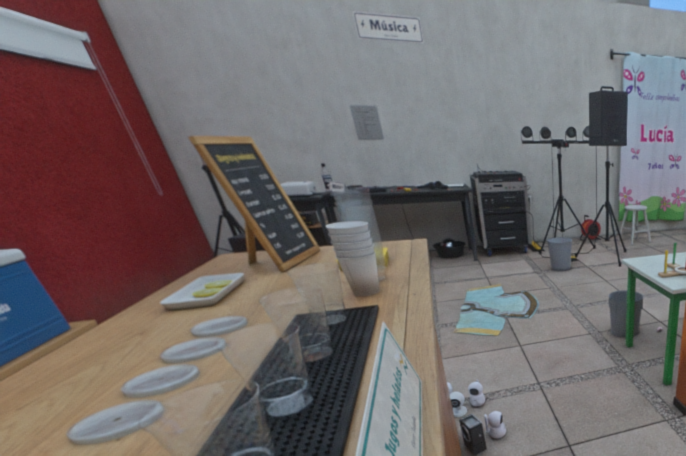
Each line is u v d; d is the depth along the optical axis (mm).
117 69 3325
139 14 3360
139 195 3301
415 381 561
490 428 1822
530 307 3266
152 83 3552
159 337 731
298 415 516
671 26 4879
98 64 3130
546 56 4542
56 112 2683
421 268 1122
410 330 757
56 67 2749
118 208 3055
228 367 634
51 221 2502
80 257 2655
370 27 3905
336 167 4284
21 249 2291
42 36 2664
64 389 579
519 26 4332
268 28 3663
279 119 3956
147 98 3579
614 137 3955
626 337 2630
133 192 3241
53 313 1844
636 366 2428
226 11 3527
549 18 4399
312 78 3914
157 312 838
